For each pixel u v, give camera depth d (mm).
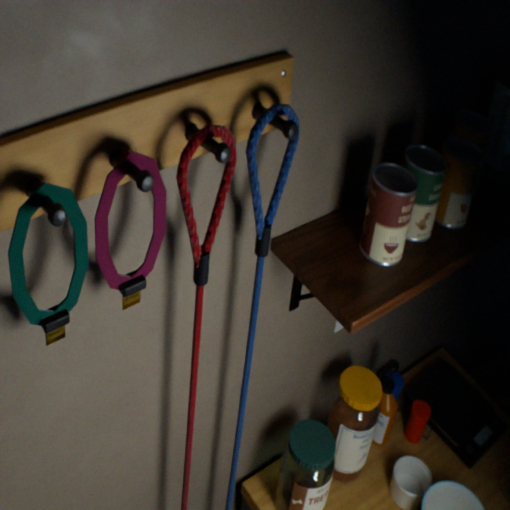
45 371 957
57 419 1019
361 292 997
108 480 1166
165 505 1307
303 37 903
